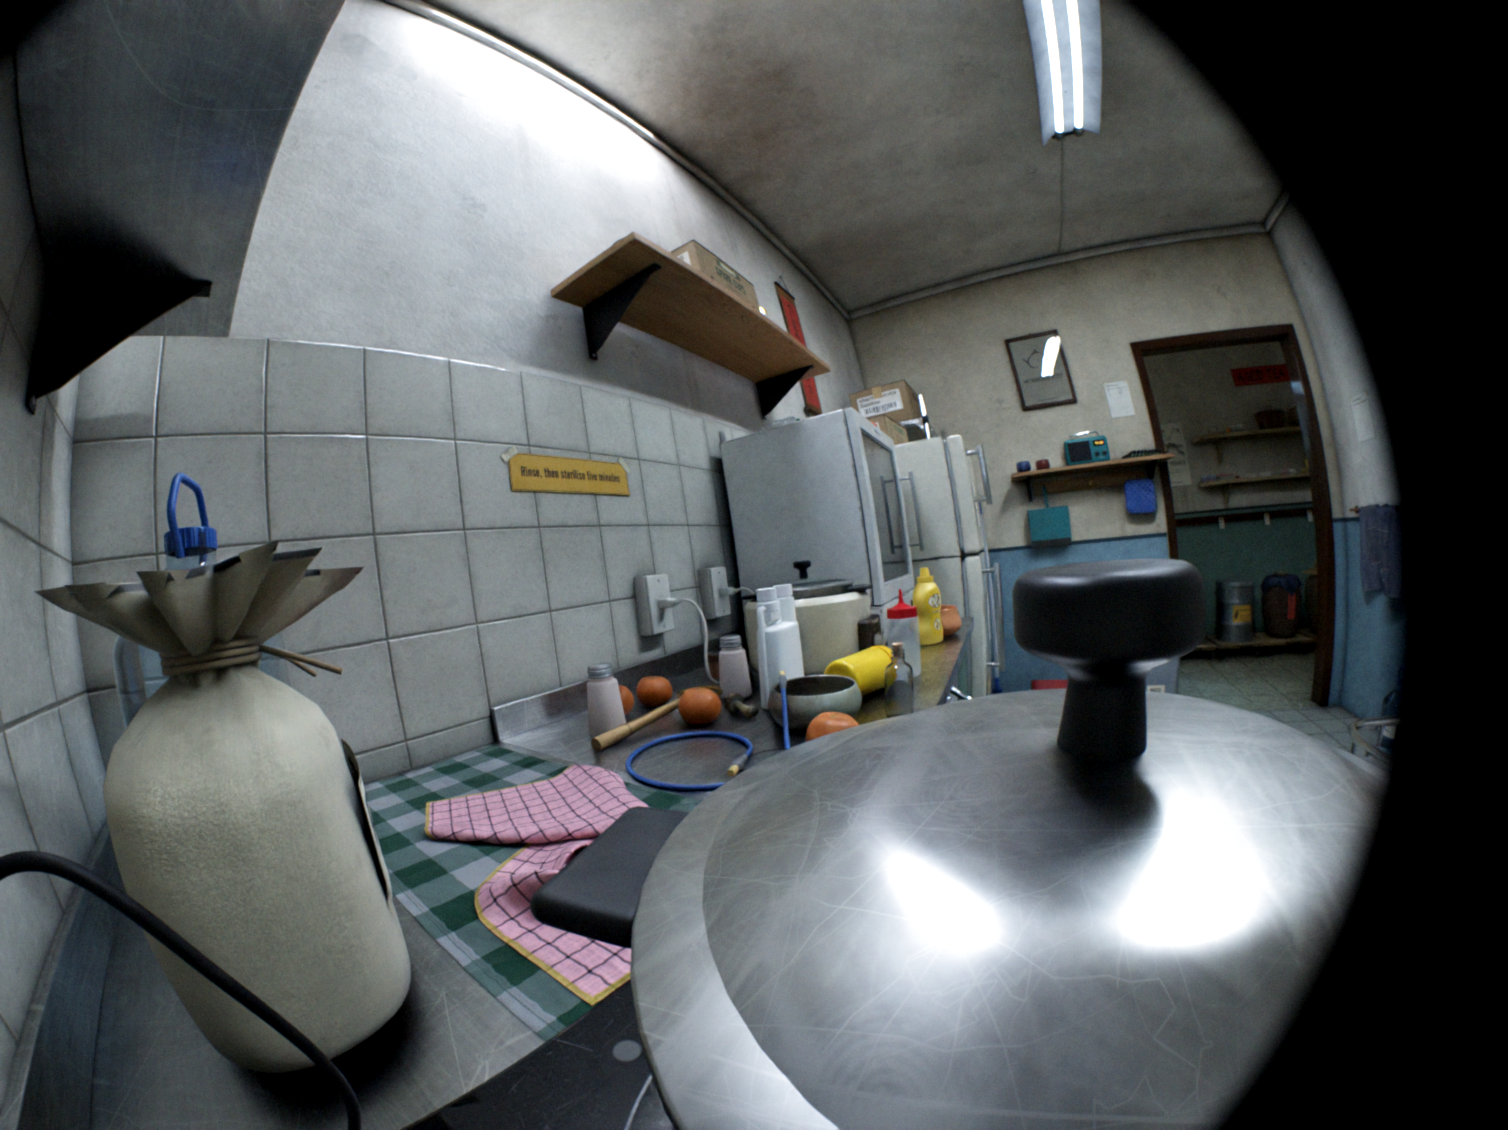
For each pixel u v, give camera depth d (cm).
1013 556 222.0
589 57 89.9
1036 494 205.4
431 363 71.9
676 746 63.6
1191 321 111.9
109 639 40.4
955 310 216.8
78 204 16.4
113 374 39.2
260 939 14.9
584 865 10.7
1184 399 194.9
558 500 89.2
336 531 61.6
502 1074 12.1
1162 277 116.6
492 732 77.1
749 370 139.4
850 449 99.1
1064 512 190.2
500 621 79.5
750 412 147.4
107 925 22.6
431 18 65.5
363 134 60.3
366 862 21.2
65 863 7.6
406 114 65.8
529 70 89.0
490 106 80.3
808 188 152.3
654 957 6.2
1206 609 206.3
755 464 117.1
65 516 35.1
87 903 20.7
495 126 81.4
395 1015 20.9
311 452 59.0
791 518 112.5
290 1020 14.7
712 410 130.8
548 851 39.3
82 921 18.7
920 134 108.4
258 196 25.3
